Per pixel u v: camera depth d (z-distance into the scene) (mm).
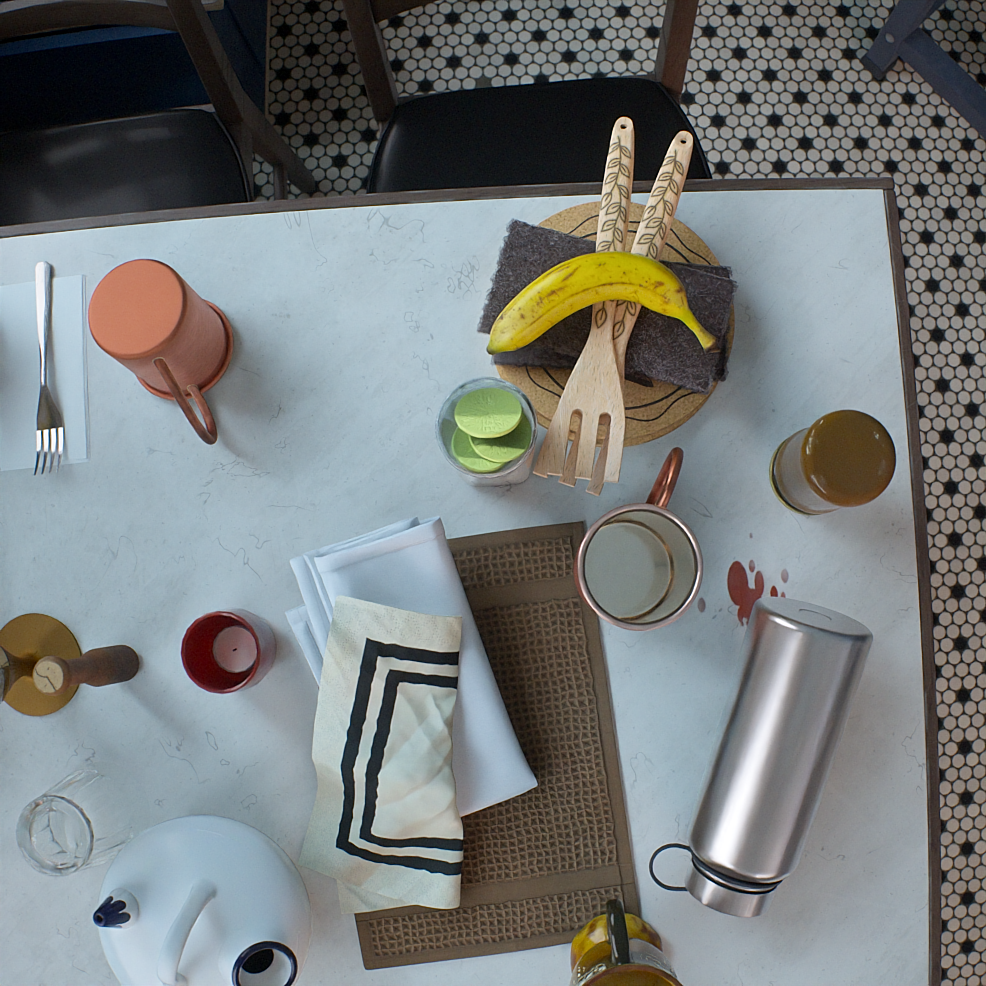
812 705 716
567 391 786
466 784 799
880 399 855
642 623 743
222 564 843
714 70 1652
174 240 865
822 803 829
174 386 775
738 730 741
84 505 847
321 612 792
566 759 829
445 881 798
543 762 829
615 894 820
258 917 726
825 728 723
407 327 859
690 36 1108
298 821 827
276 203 868
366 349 858
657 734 833
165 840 738
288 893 741
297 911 741
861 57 1645
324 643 790
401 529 780
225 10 1309
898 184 1638
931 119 1647
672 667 838
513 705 832
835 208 868
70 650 833
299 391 855
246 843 745
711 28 1658
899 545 846
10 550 844
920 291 1623
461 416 711
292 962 717
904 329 861
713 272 826
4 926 818
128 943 722
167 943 676
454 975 817
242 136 1216
